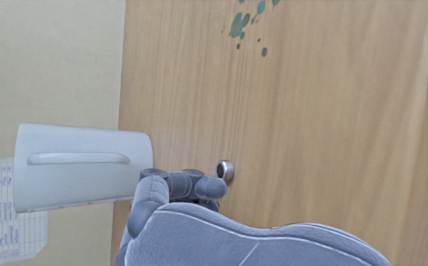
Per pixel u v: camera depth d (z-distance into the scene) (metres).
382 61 0.118
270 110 0.180
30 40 0.529
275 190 0.174
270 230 0.109
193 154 0.278
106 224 0.650
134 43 0.510
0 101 0.522
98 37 0.583
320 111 0.146
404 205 0.111
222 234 0.109
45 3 0.531
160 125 0.368
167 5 0.359
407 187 0.110
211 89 0.249
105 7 0.581
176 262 0.108
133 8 0.527
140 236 0.119
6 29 0.510
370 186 0.121
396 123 0.113
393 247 0.114
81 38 0.569
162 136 0.360
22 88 0.534
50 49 0.546
